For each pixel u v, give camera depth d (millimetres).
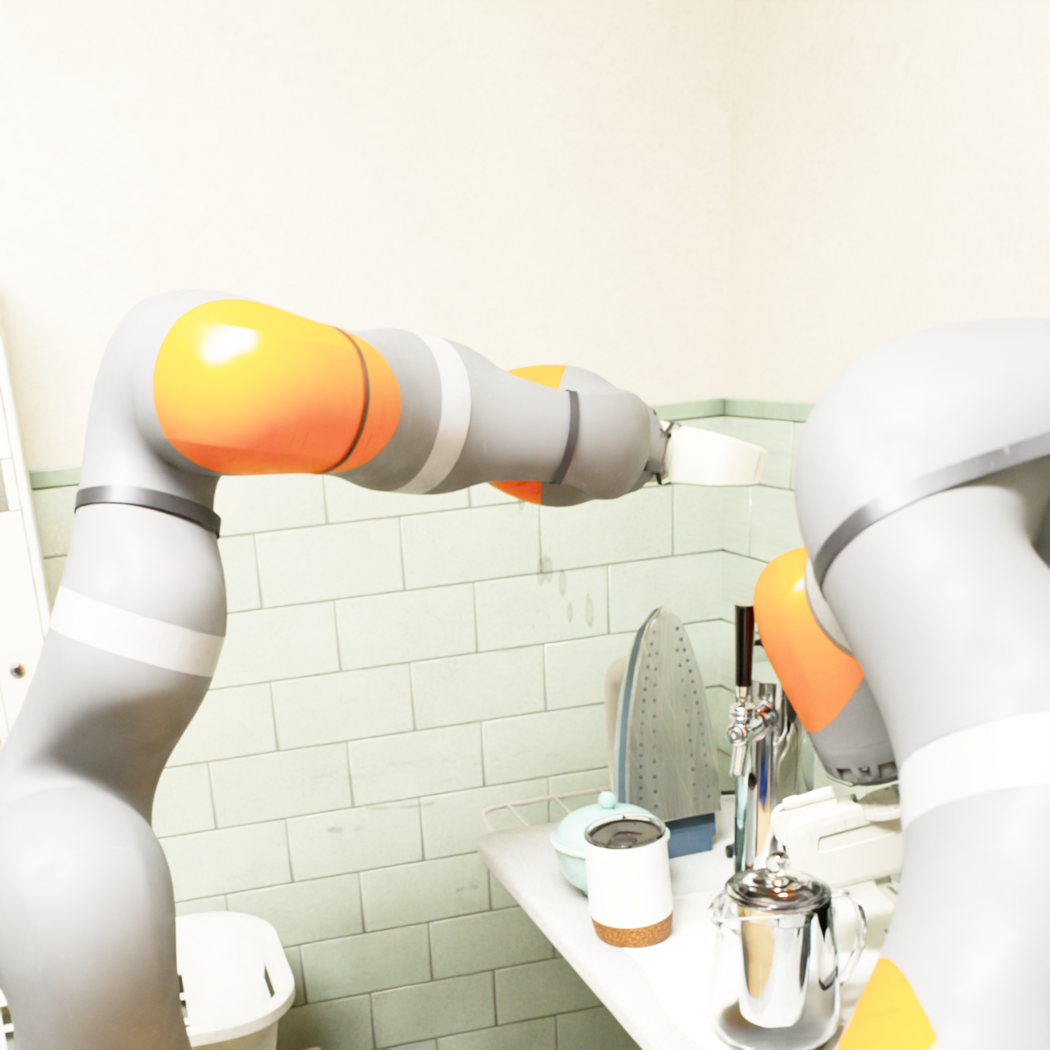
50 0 1455
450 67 1571
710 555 1858
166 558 956
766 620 1060
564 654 1858
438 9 1547
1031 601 595
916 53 1308
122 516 965
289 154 1563
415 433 1037
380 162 1589
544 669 1861
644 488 1804
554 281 1684
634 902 1234
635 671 1389
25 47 1465
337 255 1613
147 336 931
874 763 1063
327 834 1869
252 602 1731
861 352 1474
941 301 1329
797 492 696
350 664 1791
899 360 656
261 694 1776
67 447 1617
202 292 942
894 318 1407
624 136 1643
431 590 1782
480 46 1571
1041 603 594
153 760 1044
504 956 2005
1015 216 1210
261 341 890
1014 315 1231
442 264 1645
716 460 1268
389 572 1760
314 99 1549
